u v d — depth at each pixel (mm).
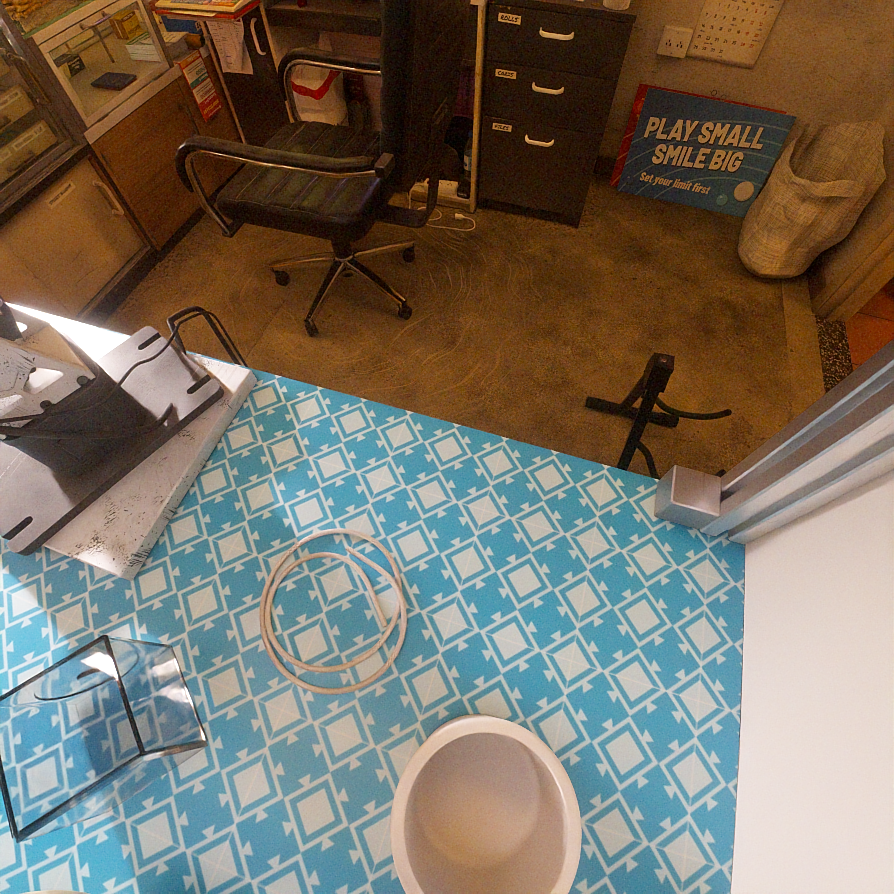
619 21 1290
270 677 322
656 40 1648
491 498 390
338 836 278
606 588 354
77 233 1457
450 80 1110
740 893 255
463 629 339
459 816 278
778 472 284
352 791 289
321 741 303
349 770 295
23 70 1167
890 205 1408
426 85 955
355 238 1256
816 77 1582
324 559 363
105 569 339
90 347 445
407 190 1129
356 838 277
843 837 203
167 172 1696
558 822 230
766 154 1804
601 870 270
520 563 363
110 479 367
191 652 329
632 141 1916
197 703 313
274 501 387
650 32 1633
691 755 300
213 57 1699
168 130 1644
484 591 352
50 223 1365
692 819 282
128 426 377
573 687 320
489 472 401
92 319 1612
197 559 362
